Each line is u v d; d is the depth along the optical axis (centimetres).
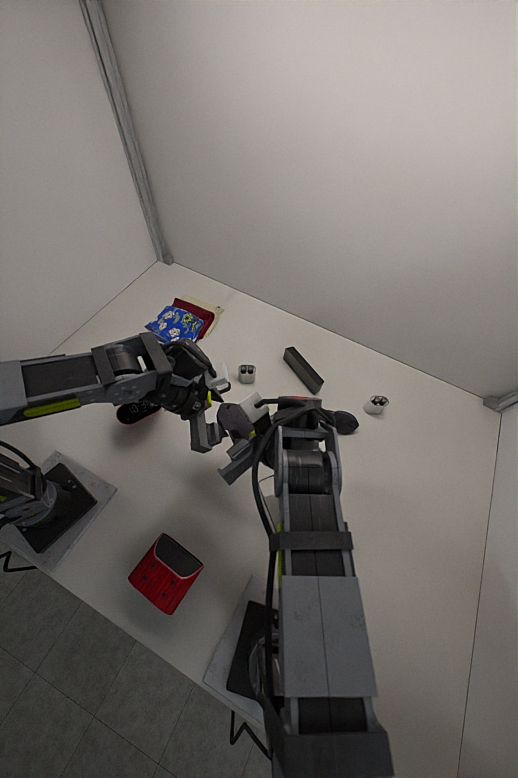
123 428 76.7
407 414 84.9
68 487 66.2
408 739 52.6
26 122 57.7
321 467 30.6
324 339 96.3
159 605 54.7
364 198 62.2
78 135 66.8
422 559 66.8
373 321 86.6
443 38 41.5
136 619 58.0
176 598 56.1
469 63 42.1
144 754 107.0
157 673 117.7
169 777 104.8
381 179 58.1
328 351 94.0
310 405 34.2
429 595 63.5
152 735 109.4
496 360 77.3
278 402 36.0
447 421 84.7
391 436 81.1
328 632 22.4
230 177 72.8
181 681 117.1
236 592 61.3
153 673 117.6
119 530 65.3
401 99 48.1
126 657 119.4
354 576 25.1
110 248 88.2
